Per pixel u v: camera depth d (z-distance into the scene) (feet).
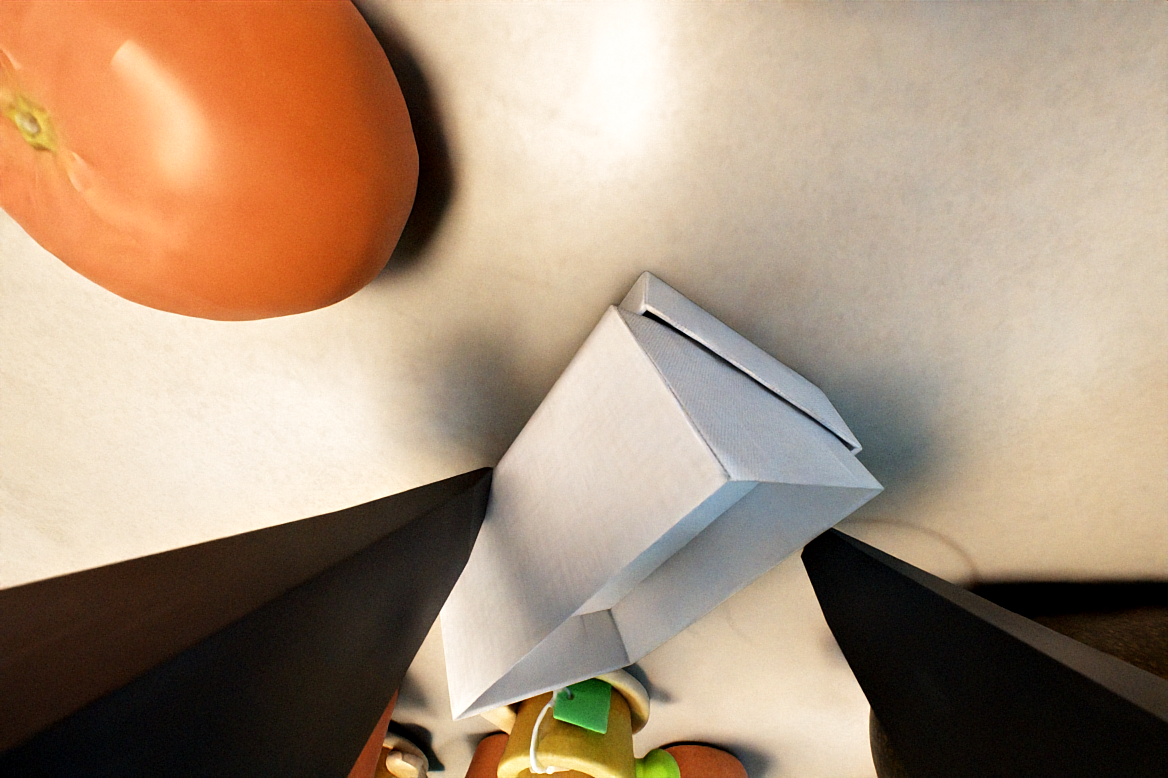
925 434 0.377
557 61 0.277
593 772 0.493
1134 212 0.281
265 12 0.174
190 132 0.167
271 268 0.210
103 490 0.546
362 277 0.262
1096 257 0.296
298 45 0.182
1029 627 0.192
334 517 0.185
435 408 0.423
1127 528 0.400
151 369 0.440
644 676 0.612
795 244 0.314
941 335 0.334
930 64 0.257
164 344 0.423
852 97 0.269
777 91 0.272
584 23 0.266
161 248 0.186
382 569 0.178
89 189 0.175
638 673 0.610
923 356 0.343
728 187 0.301
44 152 0.174
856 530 0.438
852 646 0.261
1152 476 0.371
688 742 0.691
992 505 0.405
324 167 0.198
